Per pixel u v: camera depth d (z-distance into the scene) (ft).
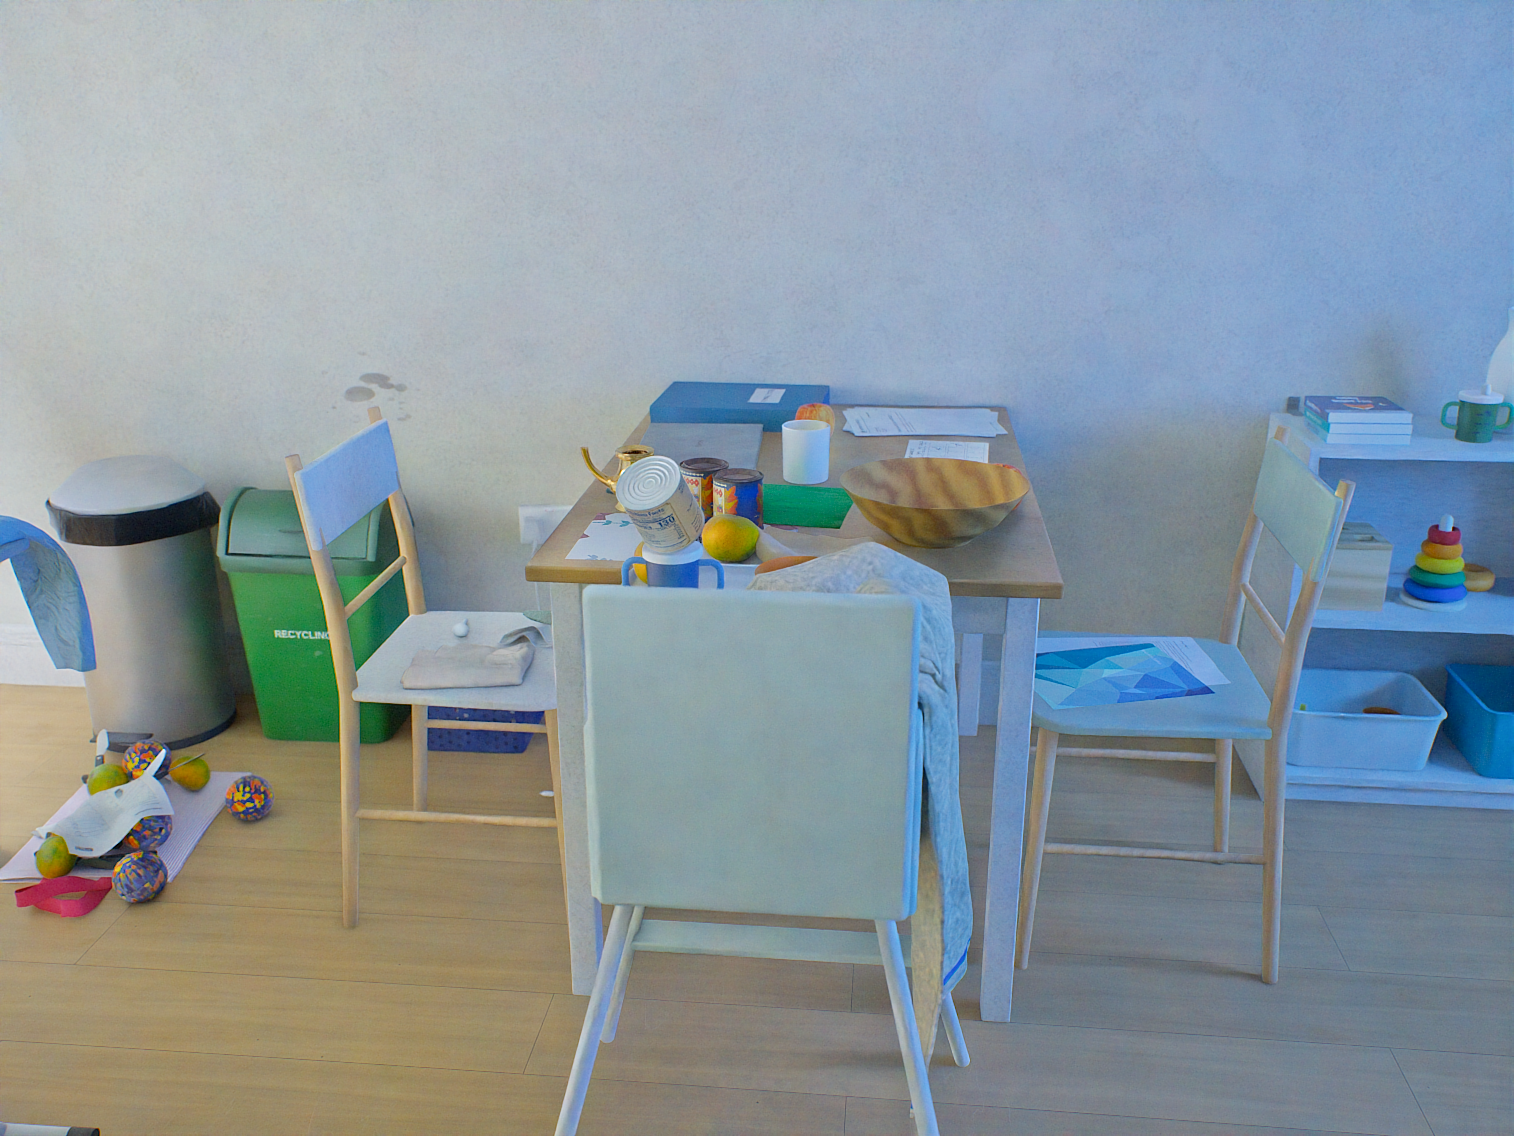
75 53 9.282
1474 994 7.153
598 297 9.472
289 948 7.549
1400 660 9.650
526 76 9.029
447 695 7.170
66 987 7.233
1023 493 6.475
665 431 8.408
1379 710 9.555
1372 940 7.602
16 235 9.753
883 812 4.603
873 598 4.368
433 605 10.395
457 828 8.769
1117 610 9.850
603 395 9.704
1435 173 8.664
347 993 7.171
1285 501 7.032
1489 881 8.169
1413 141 8.615
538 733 10.064
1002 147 8.873
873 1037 6.825
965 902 5.998
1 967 7.402
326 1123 6.272
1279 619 8.814
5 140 9.531
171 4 9.109
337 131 9.275
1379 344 9.046
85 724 10.233
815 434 7.434
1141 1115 6.308
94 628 9.470
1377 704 9.606
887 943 4.850
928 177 8.982
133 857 7.906
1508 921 7.778
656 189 9.187
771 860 4.710
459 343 9.684
